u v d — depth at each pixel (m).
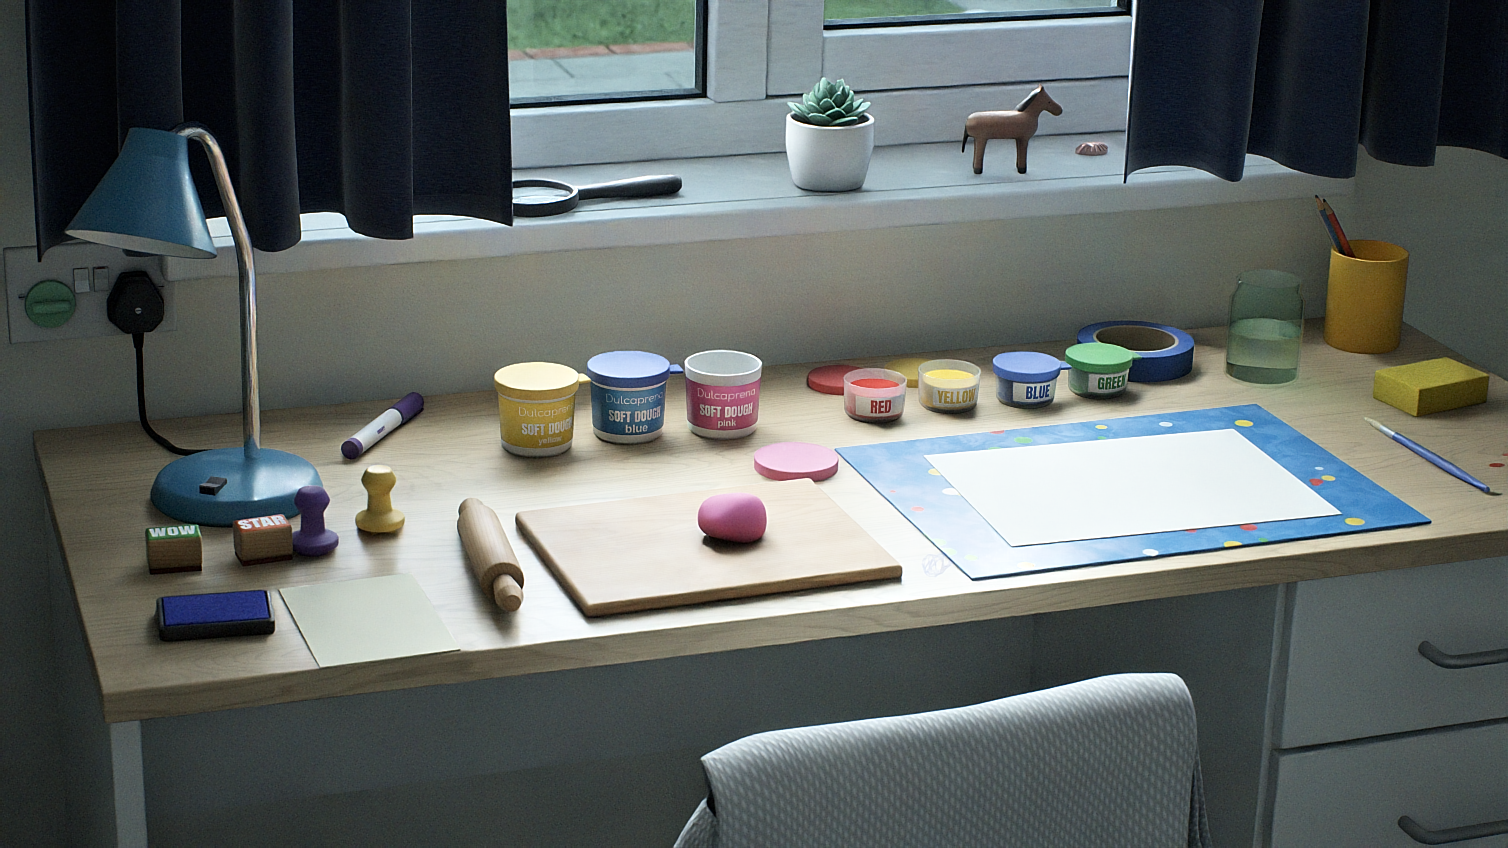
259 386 2.553
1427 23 2.677
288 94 2.339
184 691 2.005
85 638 2.093
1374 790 2.410
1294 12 2.673
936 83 2.839
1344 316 2.755
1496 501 2.395
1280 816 2.386
